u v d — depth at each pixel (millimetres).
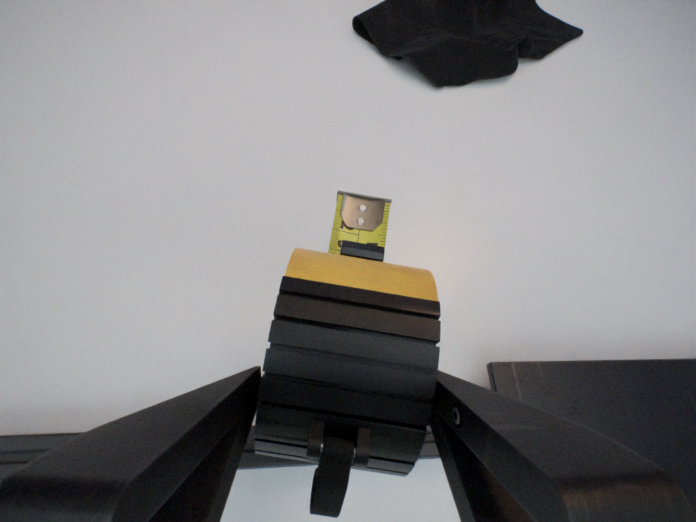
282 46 398
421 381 118
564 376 269
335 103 377
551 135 404
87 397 244
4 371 243
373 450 123
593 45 481
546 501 70
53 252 278
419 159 364
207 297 281
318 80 386
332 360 118
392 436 121
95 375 250
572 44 475
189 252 293
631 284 343
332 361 118
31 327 256
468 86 416
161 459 77
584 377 271
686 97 466
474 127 392
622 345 317
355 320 122
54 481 67
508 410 98
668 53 499
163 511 101
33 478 68
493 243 338
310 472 246
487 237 340
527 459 75
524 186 370
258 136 347
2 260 270
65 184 301
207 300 281
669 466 254
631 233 366
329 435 121
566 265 340
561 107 425
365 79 397
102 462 74
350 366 118
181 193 312
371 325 122
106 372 252
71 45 357
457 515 249
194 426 91
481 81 422
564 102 429
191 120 343
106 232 290
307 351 120
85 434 84
